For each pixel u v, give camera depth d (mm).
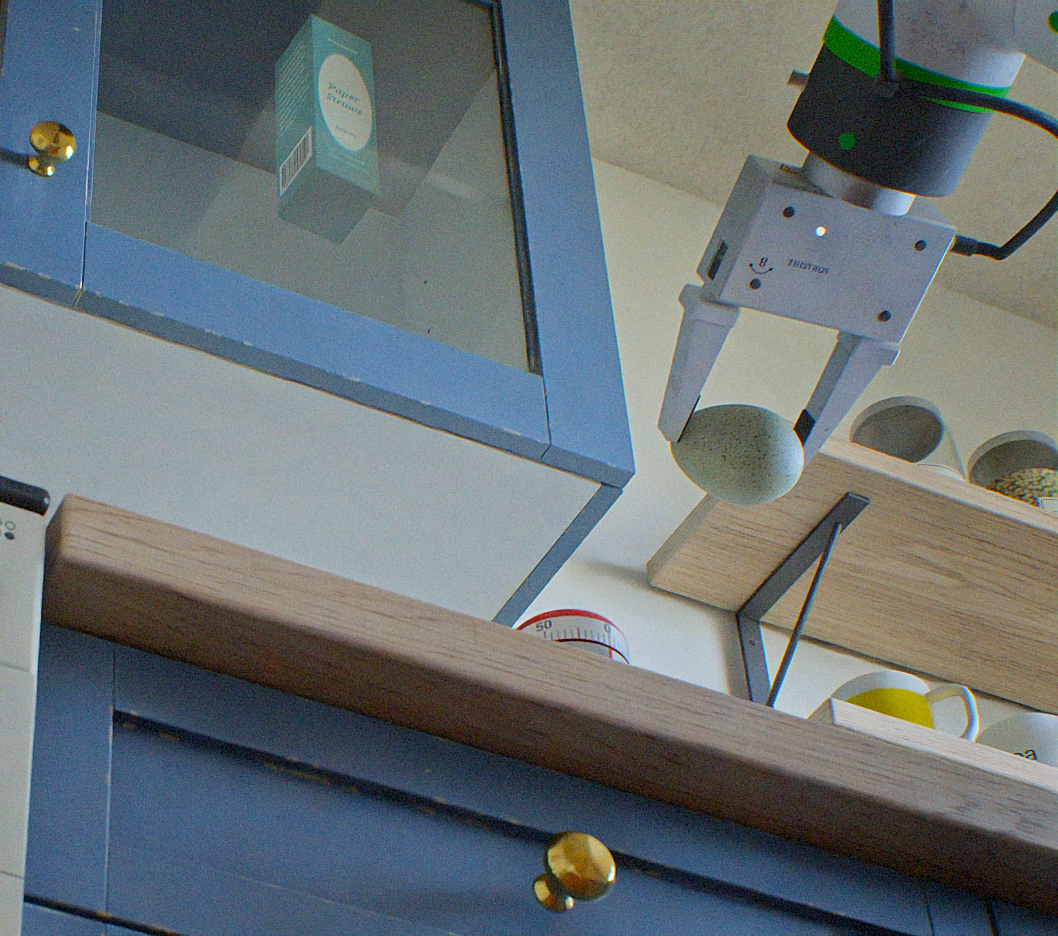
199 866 1032
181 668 1095
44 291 1663
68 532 1062
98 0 1870
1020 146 2552
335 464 1781
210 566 1083
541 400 1787
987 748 1908
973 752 1898
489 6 2092
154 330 1688
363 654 1097
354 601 1106
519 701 1119
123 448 1774
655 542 2243
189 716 1080
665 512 2275
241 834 1062
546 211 1932
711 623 2206
